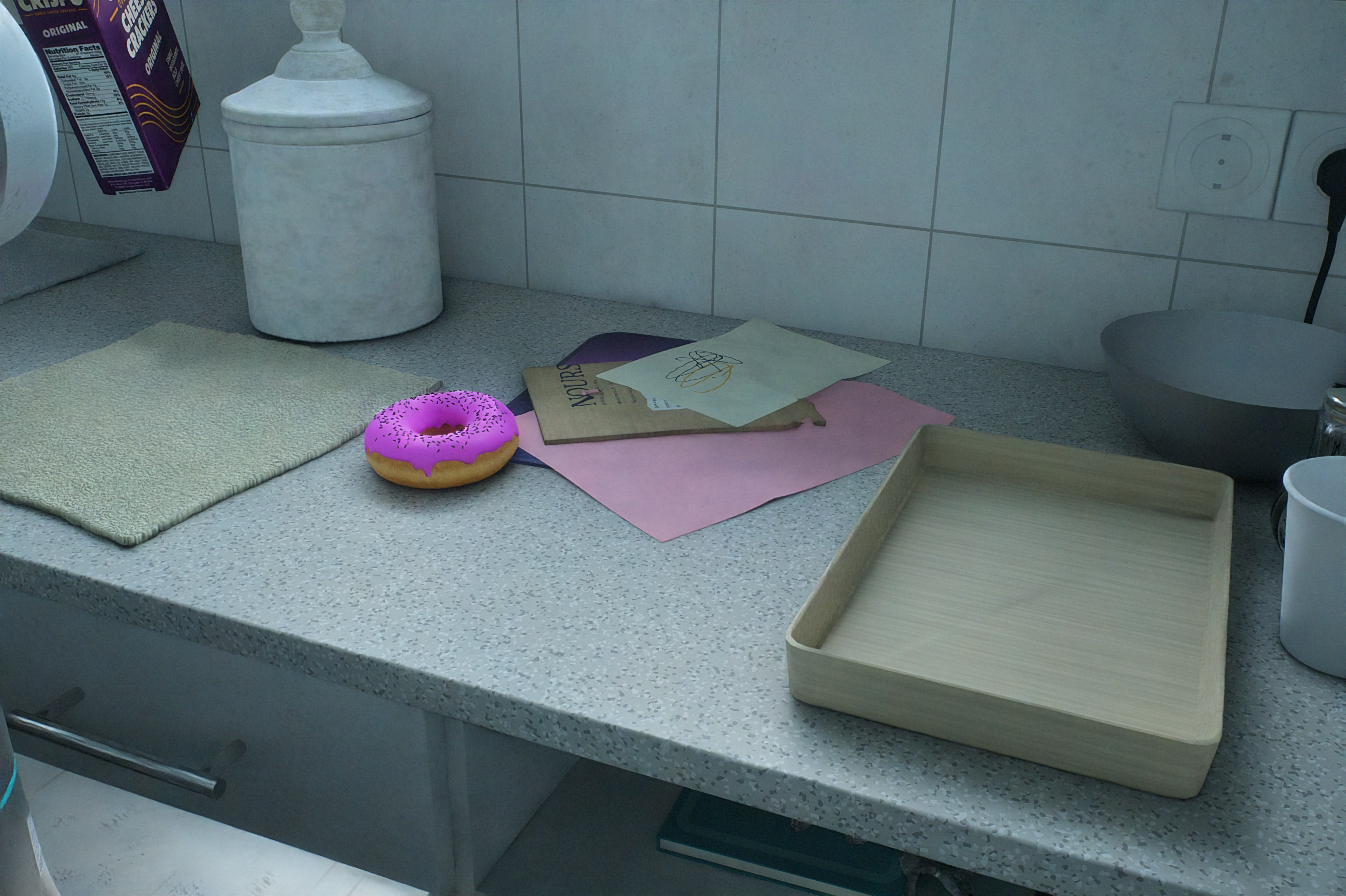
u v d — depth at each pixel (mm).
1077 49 970
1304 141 925
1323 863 520
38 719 749
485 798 727
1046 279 1046
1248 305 990
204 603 694
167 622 703
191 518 785
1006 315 1071
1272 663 653
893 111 1044
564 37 1136
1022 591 709
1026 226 1036
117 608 717
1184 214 984
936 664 642
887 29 1021
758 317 1142
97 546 751
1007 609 691
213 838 633
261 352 1041
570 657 650
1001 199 1036
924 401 979
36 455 855
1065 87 983
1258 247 971
